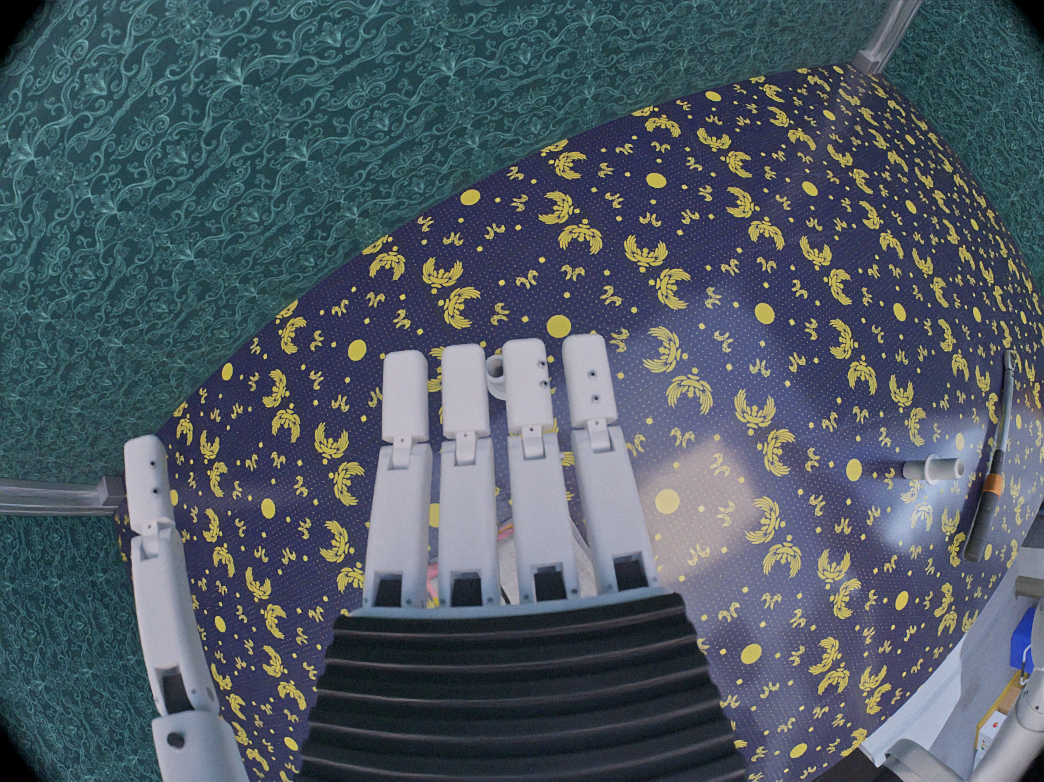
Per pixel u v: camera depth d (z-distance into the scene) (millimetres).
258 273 302
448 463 107
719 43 288
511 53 236
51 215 101
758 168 335
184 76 115
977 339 265
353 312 354
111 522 357
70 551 254
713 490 288
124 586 325
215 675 302
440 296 345
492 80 256
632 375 312
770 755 225
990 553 215
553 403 316
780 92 354
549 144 362
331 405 340
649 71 308
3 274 84
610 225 339
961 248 285
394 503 99
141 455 76
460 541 92
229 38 114
